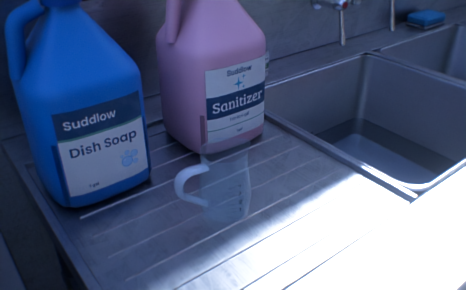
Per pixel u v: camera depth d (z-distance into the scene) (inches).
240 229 22.46
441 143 40.34
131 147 23.76
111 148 22.96
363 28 49.04
